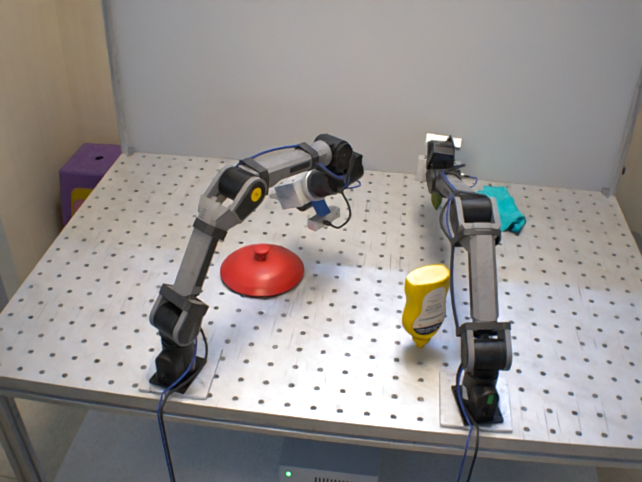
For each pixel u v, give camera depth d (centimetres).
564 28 172.1
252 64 189.6
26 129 232.0
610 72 177.0
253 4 179.4
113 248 168.5
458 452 128.2
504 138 192.8
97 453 185.1
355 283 159.5
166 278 159.2
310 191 151.2
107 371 134.0
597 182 196.7
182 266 124.3
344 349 141.3
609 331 147.3
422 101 189.6
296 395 130.5
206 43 187.5
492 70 181.6
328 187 147.3
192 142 206.6
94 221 178.3
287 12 179.6
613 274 164.7
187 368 130.9
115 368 134.8
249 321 147.7
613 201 193.9
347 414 126.9
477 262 123.6
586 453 122.9
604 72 177.3
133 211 182.7
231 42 186.5
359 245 172.2
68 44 249.4
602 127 186.5
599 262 168.7
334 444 171.7
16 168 228.2
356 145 200.3
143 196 189.2
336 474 165.3
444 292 133.6
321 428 127.4
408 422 125.6
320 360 138.5
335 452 169.6
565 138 190.1
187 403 128.1
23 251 238.8
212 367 134.8
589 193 197.3
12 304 149.7
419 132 195.3
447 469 184.3
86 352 138.1
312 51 185.2
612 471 211.0
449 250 171.4
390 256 168.7
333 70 187.7
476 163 198.6
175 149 208.8
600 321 150.0
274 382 133.2
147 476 179.7
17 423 147.2
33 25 227.4
